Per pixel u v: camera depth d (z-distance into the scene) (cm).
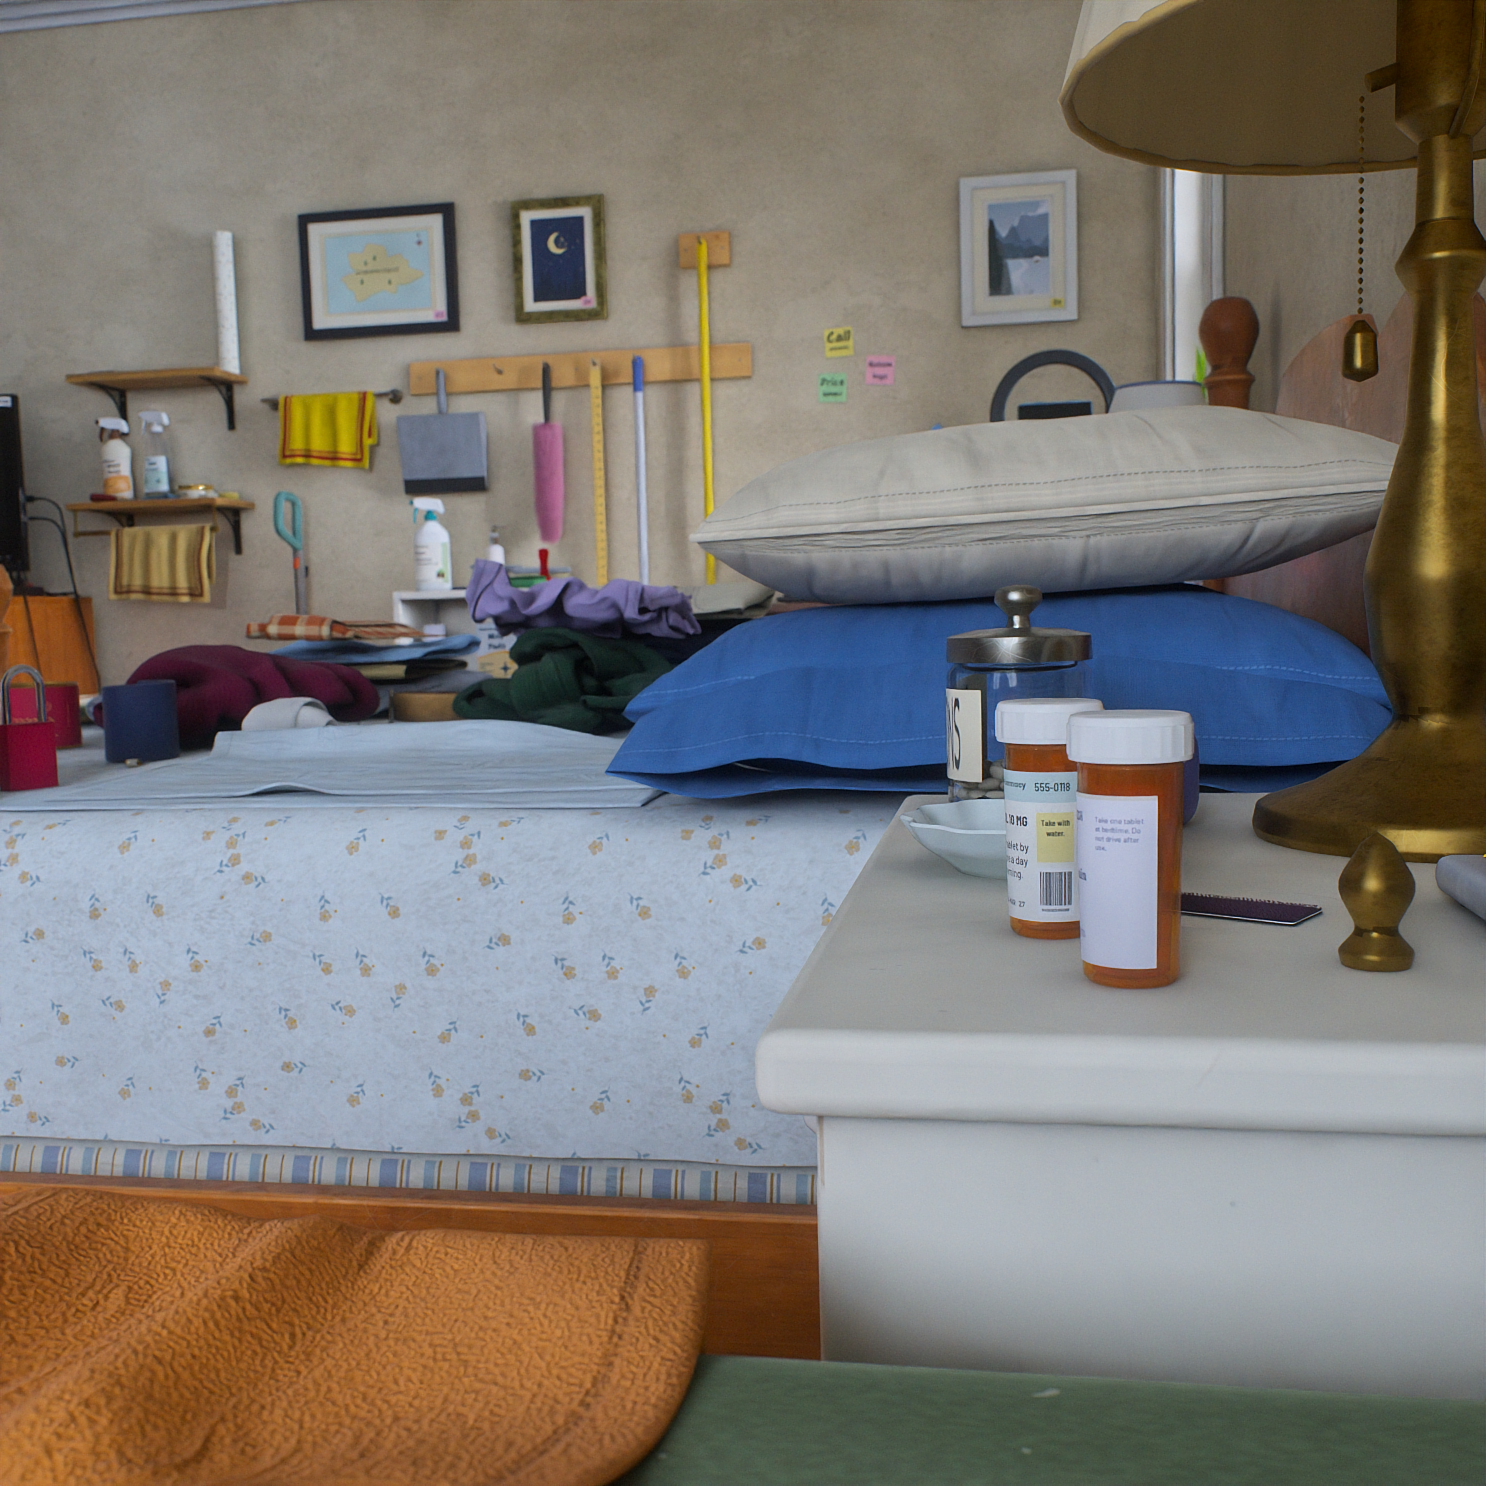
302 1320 29.4
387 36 430.0
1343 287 168.1
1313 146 76.4
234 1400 26.7
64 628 439.5
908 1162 38.1
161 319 449.5
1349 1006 38.3
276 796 109.7
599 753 134.8
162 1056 99.9
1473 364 62.0
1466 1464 24.2
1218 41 74.1
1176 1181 37.0
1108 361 404.2
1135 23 56.2
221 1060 99.5
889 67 407.1
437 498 439.8
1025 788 46.5
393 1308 30.3
